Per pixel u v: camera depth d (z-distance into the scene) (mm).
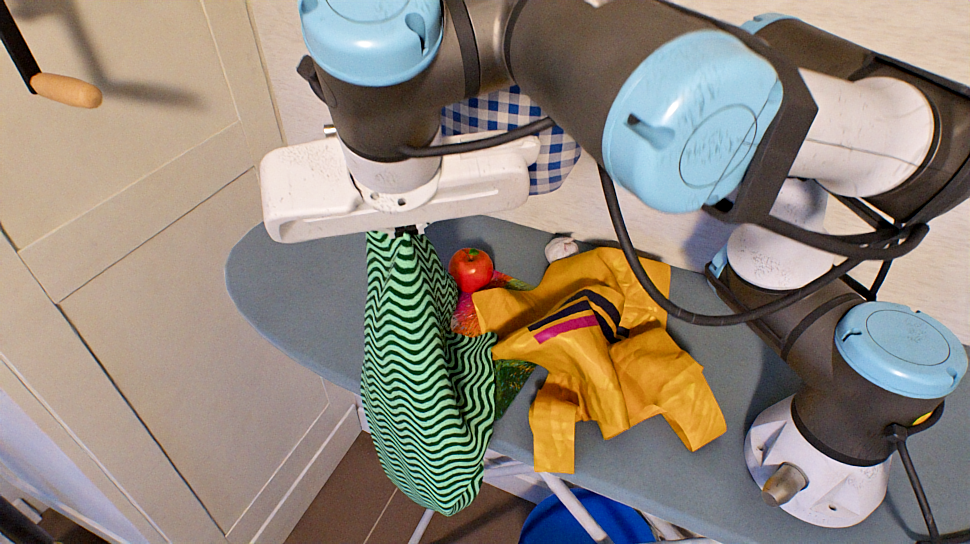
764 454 575
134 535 994
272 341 722
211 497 1095
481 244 860
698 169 198
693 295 779
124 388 838
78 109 668
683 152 190
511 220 910
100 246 735
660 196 199
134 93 726
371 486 1489
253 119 917
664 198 201
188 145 824
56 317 707
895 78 317
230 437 1098
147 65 732
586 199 825
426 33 241
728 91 180
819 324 490
